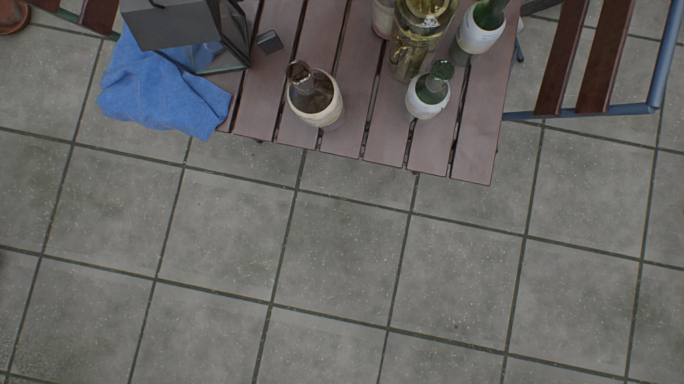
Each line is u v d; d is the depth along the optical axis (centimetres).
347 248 134.8
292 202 136.5
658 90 53.5
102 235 135.2
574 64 141.4
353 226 135.6
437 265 134.3
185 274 133.9
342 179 137.2
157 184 137.0
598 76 61.4
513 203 136.5
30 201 136.3
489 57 67.5
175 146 138.3
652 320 132.5
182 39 51.6
